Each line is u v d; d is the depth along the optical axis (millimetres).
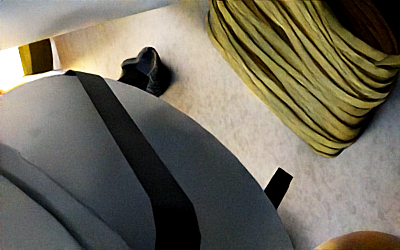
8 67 462
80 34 421
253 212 107
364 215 259
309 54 224
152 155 84
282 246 110
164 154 102
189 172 102
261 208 110
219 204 101
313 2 213
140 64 361
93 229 66
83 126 100
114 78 397
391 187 245
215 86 319
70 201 67
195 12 320
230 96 312
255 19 234
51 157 91
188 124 113
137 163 80
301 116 233
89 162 93
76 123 101
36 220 62
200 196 100
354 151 257
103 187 90
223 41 247
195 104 336
